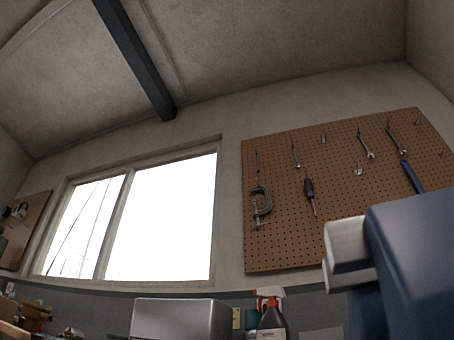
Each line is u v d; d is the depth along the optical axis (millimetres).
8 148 1978
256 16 1284
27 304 485
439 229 93
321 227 838
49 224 1526
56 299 1008
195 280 938
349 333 193
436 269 78
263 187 1016
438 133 891
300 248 815
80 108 1804
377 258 111
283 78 1604
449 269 75
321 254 774
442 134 904
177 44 1433
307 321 666
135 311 607
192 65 1550
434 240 90
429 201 110
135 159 1626
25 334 273
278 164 1102
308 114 1298
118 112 1848
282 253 826
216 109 1632
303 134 1175
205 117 1610
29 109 1777
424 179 792
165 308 590
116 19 1166
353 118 1134
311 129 1180
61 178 1794
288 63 1514
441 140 863
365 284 171
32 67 1471
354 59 1441
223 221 1027
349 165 966
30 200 1727
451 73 913
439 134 886
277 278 795
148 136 1701
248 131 1365
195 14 1282
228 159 1267
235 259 895
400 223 107
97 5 1087
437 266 79
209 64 1544
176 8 1250
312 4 1196
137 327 572
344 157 1002
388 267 95
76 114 1849
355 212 826
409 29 1162
